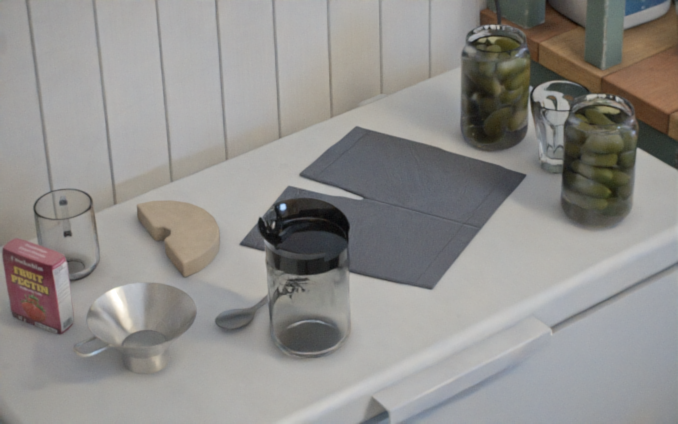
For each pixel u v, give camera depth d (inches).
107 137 97.79
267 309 88.40
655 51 105.69
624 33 107.54
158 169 100.72
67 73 94.34
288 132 105.36
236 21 99.60
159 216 93.47
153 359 84.24
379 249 92.03
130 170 99.57
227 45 99.93
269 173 98.31
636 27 108.11
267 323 87.49
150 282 86.08
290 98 104.34
